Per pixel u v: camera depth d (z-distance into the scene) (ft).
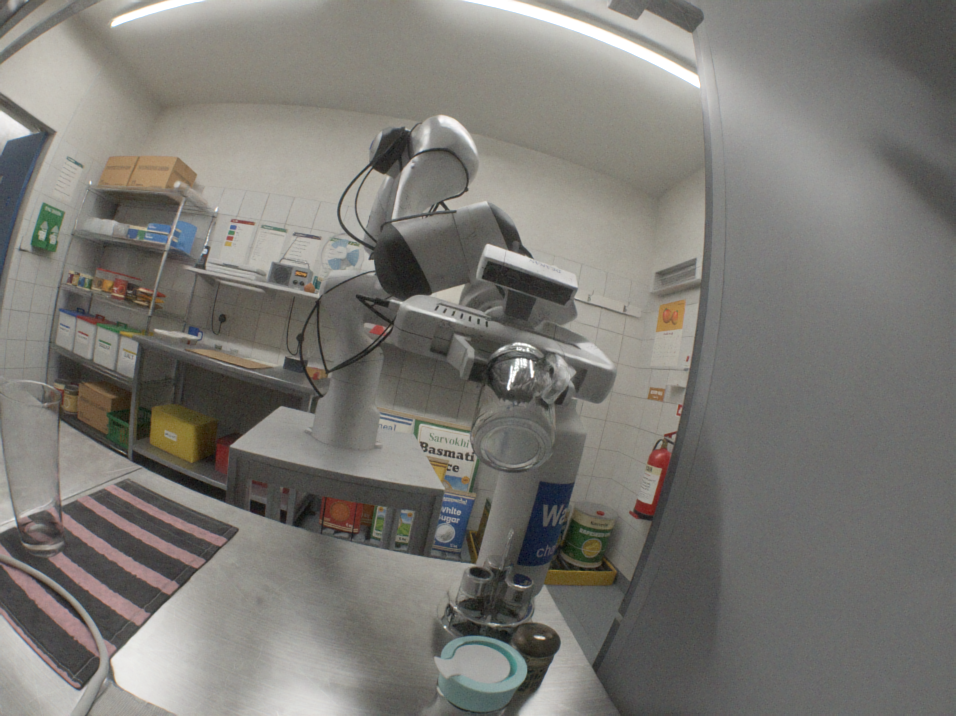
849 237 0.526
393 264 1.393
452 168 1.805
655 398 7.186
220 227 7.044
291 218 7.277
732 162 0.969
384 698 0.638
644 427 7.337
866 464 0.419
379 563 1.322
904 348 0.374
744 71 0.856
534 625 0.823
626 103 5.537
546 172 8.020
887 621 0.226
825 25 0.433
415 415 7.550
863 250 0.487
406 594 1.153
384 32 4.844
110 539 0.729
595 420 8.038
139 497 1.050
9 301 3.501
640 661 0.829
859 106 0.424
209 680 0.477
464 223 1.389
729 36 0.902
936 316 0.298
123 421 5.361
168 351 5.047
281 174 7.250
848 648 0.276
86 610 0.415
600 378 1.048
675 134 5.888
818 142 0.591
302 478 1.967
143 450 5.001
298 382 5.559
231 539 1.116
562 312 1.325
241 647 0.637
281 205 7.247
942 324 0.283
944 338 0.277
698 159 6.353
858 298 0.502
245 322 7.116
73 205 4.923
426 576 1.311
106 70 4.033
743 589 0.616
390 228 1.473
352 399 2.565
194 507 1.209
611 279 8.153
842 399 0.517
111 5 2.463
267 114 7.191
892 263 0.408
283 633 0.761
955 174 0.202
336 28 4.727
